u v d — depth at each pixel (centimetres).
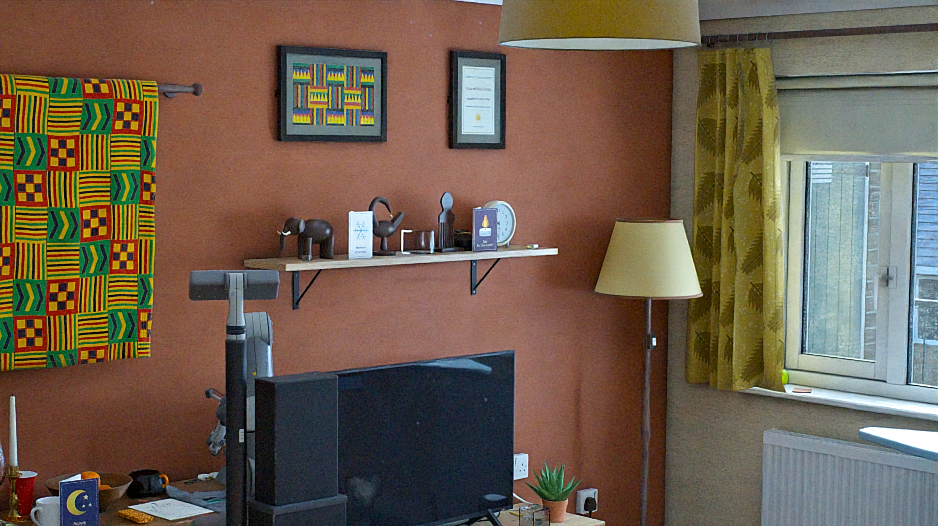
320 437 389.1
